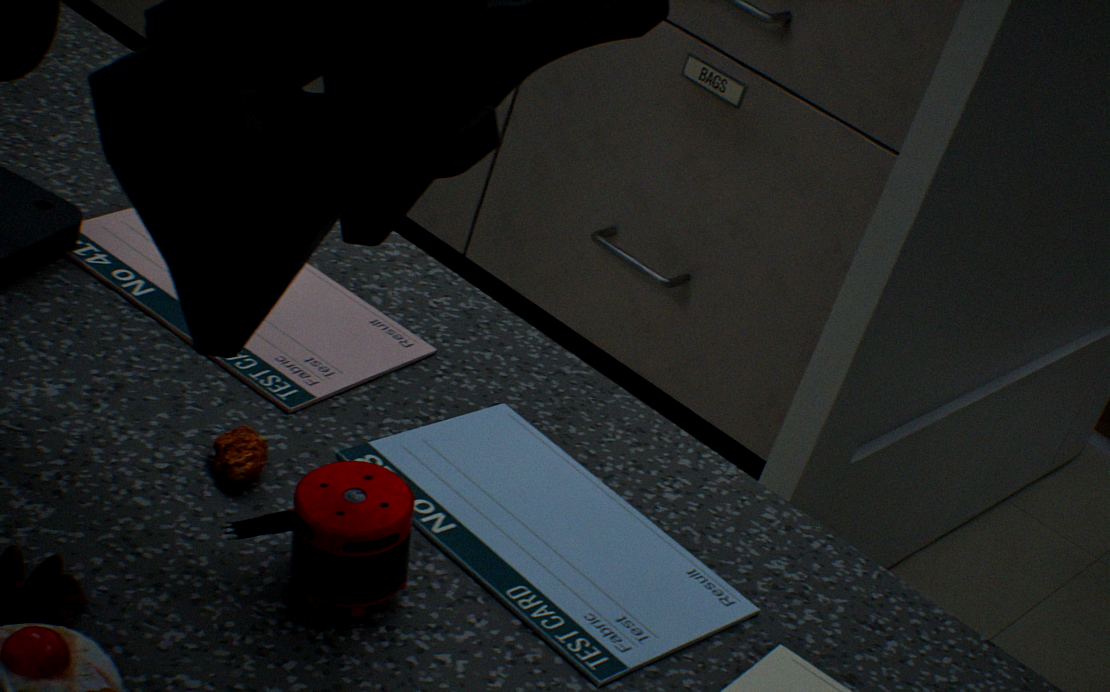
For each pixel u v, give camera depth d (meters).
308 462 0.663
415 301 0.775
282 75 0.474
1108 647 2.361
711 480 0.729
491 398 0.732
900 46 2.060
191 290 0.527
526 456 0.702
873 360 1.935
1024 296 2.228
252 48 0.503
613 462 0.720
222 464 0.638
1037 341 2.357
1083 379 2.546
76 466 0.624
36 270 0.713
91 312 0.700
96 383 0.665
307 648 0.584
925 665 0.671
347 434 0.684
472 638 0.611
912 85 2.061
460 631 0.612
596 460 0.717
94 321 0.696
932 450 2.231
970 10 1.741
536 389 0.747
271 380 0.694
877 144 2.103
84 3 3.028
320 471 0.600
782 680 0.636
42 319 0.688
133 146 0.500
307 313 0.739
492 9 0.469
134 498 0.619
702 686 0.625
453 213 2.476
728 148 2.213
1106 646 2.361
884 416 2.092
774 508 0.726
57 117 0.815
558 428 0.728
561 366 0.767
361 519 0.584
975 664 0.680
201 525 0.618
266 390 0.688
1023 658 2.287
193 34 0.498
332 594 0.592
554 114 2.347
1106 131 2.135
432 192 2.489
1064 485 2.666
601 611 0.638
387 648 0.595
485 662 0.603
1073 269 2.311
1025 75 1.833
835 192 2.145
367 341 0.735
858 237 2.141
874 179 2.113
